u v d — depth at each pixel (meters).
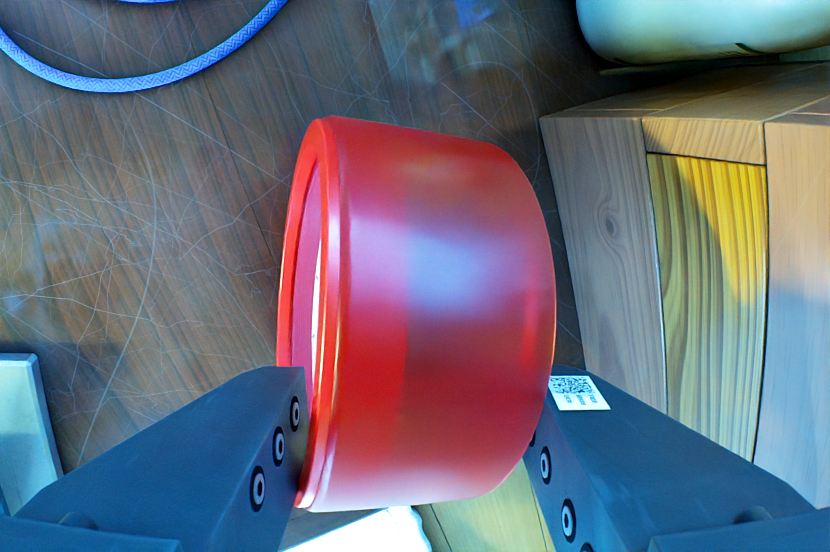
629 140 0.153
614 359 0.218
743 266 0.127
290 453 0.102
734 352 0.142
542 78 0.196
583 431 0.088
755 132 0.106
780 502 0.062
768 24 0.118
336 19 0.164
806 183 0.098
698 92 0.164
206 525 0.061
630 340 0.200
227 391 0.104
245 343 0.187
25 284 0.151
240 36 0.151
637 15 0.158
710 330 0.150
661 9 0.147
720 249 0.133
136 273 0.165
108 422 0.176
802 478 0.126
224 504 0.066
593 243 0.200
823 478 0.117
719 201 0.127
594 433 0.087
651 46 0.166
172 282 0.171
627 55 0.183
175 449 0.080
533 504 0.328
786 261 0.111
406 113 0.183
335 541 0.271
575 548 0.076
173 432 0.085
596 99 0.208
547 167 0.209
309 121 0.172
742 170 0.115
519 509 0.325
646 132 0.144
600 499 0.067
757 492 0.065
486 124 0.194
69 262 0.155
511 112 0.196
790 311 0.115
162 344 0.176
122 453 0.077
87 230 0.155
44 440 0.159
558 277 0.228
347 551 0.278
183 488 0.069
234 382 0.109
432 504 0.296
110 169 0.152
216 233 0.172
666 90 0.187
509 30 0.186
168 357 0.178
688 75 0.222
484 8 0.180
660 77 0.216
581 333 0.240
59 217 0.150
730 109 0.124
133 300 0.168
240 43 0.152
